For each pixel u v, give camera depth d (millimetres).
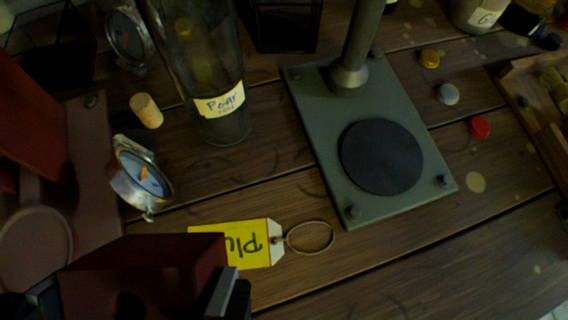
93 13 406
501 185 333
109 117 336
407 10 432
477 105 373
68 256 239
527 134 362
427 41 410
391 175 316
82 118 327
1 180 247
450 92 370
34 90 269
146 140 333
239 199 313
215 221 303
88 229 282
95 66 369
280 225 305
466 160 343
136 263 100
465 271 295
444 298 285
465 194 327
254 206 311
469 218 317
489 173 338
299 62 384
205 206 309
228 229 300
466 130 358
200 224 302
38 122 266
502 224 316
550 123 359
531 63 357
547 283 293
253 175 324
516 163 345
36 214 251
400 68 388
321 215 311
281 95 364
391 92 361
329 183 314
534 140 353
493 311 281
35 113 264
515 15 417
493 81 390
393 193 309
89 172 304
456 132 356
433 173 324
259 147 336
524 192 331
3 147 208
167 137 336
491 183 333
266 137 341
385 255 299
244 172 325
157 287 95
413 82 381
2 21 382
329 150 328
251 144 337
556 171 333
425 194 314
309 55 389
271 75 374
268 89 366
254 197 315
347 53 306
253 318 272
